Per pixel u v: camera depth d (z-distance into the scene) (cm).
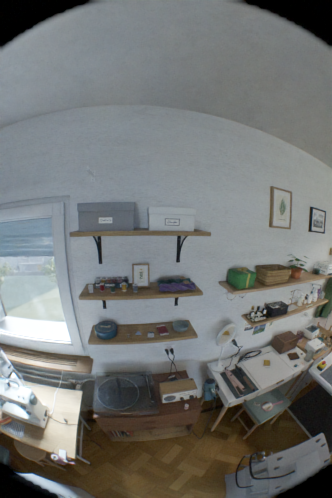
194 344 129.1
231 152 102.4
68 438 51.3
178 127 92.8
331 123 55.5
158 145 93.6
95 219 75.8
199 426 117.7
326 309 144.2
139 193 98.2
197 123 94.1
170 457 80.9
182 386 98.5
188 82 61.3
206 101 78.2
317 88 33.4
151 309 115.0
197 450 87.8
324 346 122.0
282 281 112.8
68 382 103.3
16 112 56.6
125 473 57.2
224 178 105.5
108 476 49.2
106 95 70.0
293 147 110.3
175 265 111.6
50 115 73.7
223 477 48.9
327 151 94.2
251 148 104.2
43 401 73.5
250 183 109.7
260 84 51.0
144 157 93.9
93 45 27.8
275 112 72.6
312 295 142.4
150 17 15.4
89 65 41.1
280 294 137.3
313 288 149.1
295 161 113.4
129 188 96.4
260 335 143.8
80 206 72.5
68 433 55.2
